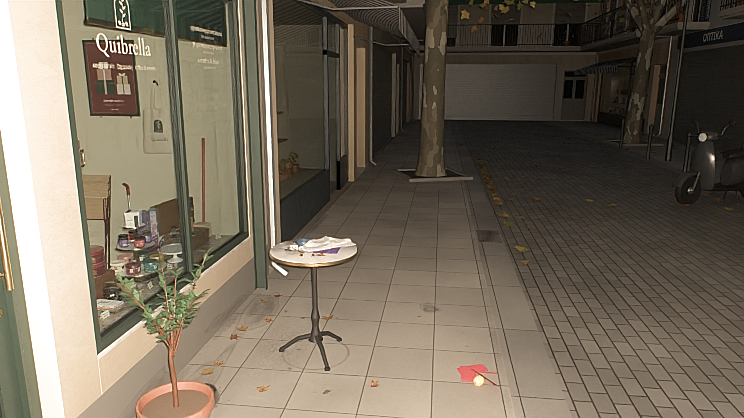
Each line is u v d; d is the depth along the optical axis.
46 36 2.164
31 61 2.089
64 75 2.284
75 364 2.401
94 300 2.532
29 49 2.077
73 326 2.380
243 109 4.354
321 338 3.595
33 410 2.296
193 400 2.584
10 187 2.128
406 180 10.212
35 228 2.154
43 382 2.313
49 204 2.210
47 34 2.169
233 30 4.170
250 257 4.612
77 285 2.398
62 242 2.293
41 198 2.164
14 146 2.087
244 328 3.998
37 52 2.118
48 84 2.183
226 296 4.106
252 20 4.293
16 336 2.202
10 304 2.172
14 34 2.002
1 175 2.089
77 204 2.381
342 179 9.450
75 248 2.377
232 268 4.213
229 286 4.159
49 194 2.208
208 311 3.788
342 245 3.535
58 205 2.262
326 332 3.673
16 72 2.020
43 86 2.156
